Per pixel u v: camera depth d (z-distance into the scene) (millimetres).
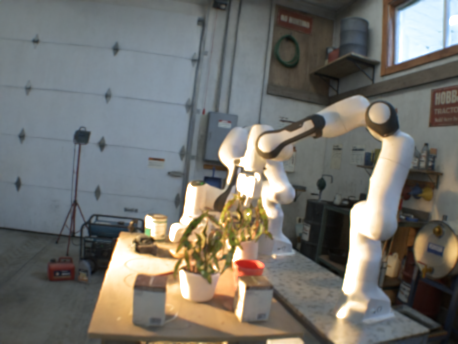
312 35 4367
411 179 2842
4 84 3454
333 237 3529
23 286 2236
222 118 4050
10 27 3403
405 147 923
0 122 3483
